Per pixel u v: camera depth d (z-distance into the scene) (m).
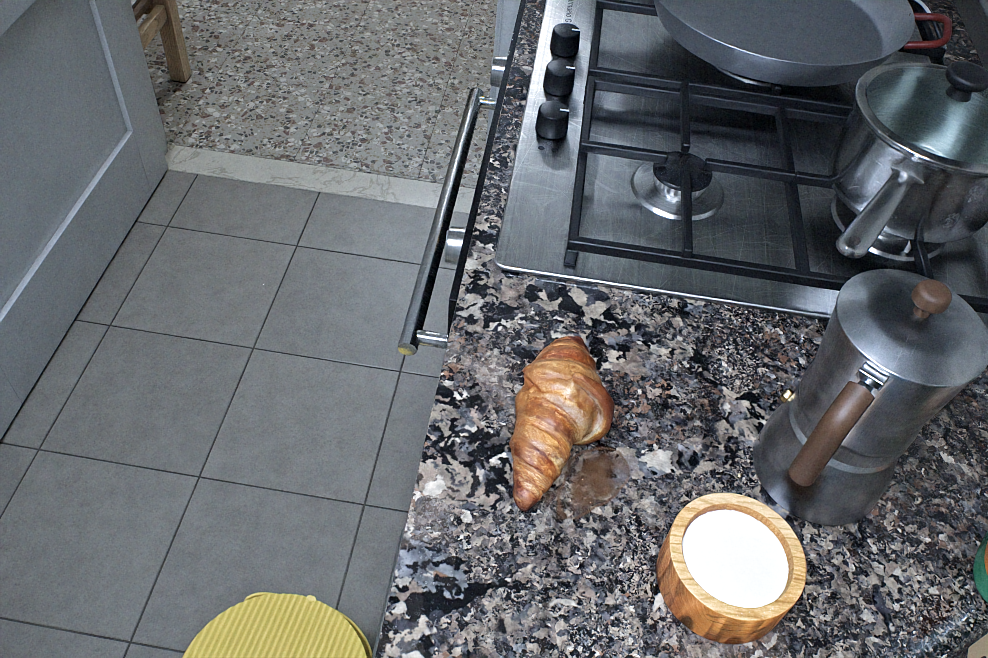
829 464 0.574
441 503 0.607
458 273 0.810
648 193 0.832
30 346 1.677
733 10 1.003
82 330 1.820
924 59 1.044
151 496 1.577
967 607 0.581
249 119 2.337
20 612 1.420
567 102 0.929
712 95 0.904
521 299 0.742
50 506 1.549
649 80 0.921
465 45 2.654
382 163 2.251
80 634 1.404
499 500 0.612
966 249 0.816
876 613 0.574
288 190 2.157
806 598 0.578
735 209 0.831
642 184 0.841
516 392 0.676
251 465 1.635
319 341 1.845
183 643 1.407
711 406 0.680
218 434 1.675
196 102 2.371
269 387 1.757
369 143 2.303
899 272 0.541
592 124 0.906
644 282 0.757
